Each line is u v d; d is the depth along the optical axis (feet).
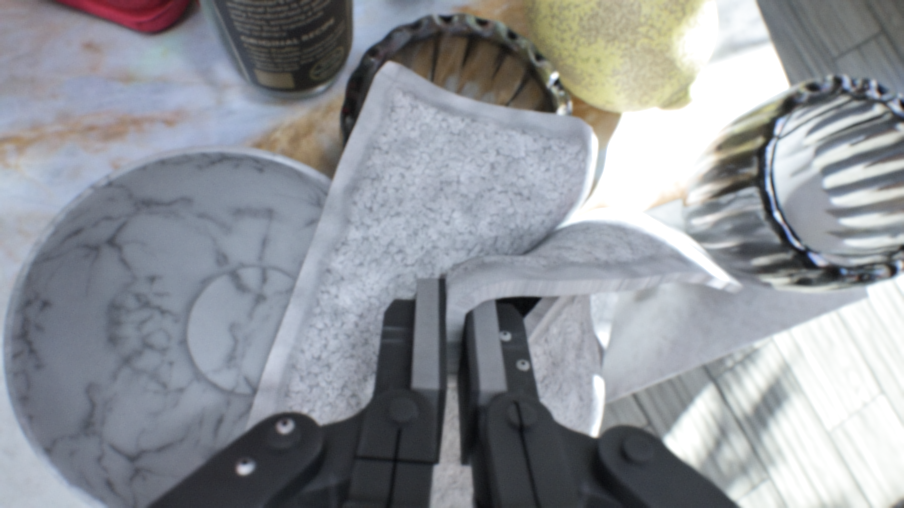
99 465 0.619
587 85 0.803
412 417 0.294
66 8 0.829
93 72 0.824
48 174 0.799
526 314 0.734
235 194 0.724
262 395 0.546
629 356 0.898
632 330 0.904
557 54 0.796
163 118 0.832
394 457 0.277
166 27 0.832
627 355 0.898
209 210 0.736
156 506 0.247
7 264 0.778
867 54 4.662
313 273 0.570
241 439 0.280
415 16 0.908
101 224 0.655
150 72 0.836
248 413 0.763
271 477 0.263
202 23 0.856
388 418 0.295
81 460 0.605
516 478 0.273
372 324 0.563
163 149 0.826
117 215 0.665
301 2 0.595
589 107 0.935
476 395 0.327
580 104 0.933
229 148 0.632
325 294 0.569
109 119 0.820
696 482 0.279
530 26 0.824
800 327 4.286
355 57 0.885
